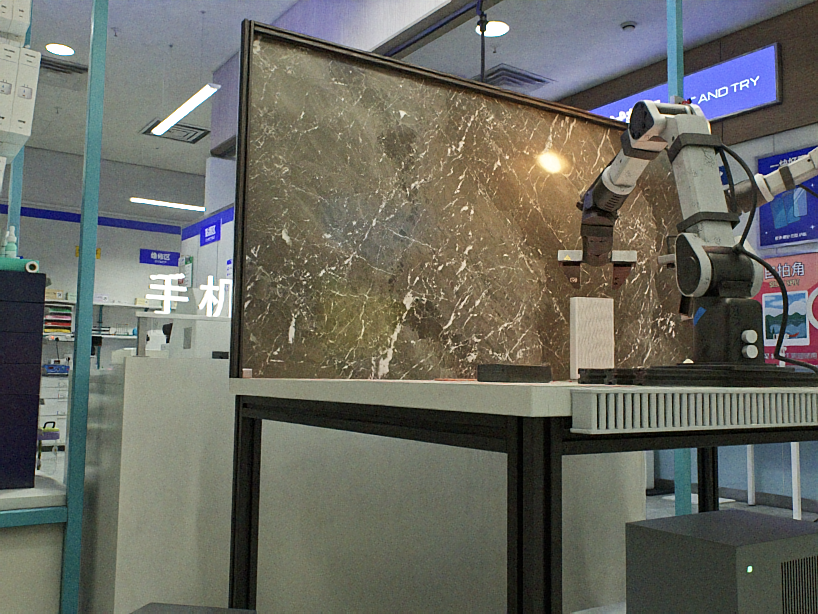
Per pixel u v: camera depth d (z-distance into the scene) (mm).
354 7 4366
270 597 1695
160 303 8979
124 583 1521
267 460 1712
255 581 1446
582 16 5137
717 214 1048
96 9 1718
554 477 781
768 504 4952
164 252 9041
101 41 1720
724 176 5356
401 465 1917
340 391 1101
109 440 1614
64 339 8133
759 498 5004
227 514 1651
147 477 1559
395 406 976
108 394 1643
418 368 1734
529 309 1923
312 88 1638
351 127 1683
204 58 5905
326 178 1641
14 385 1716
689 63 5618
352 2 4389
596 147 2091
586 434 822
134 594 1530
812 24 4887
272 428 1724
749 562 1528
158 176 9063
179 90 6578
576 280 1566
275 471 1721
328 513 1791
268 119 1578
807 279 4834
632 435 859
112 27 5397
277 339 1556
